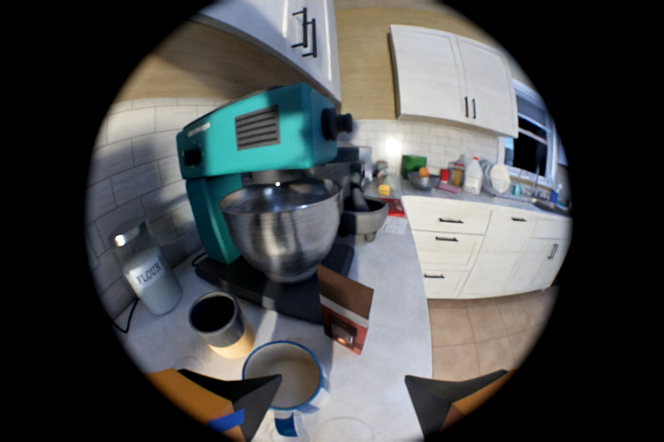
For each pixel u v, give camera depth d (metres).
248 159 0.212
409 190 0.963
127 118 0.159
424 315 0.240
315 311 0.240
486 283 0.914
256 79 0.362
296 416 0.094
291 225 0.210
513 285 0.824
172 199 0.354
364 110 1.285
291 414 0.078
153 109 0.226
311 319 0.237
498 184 0.840
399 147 1.325
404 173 1.237
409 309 0.259
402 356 0.180
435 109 0.858
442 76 0.735
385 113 1.244
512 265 0.785
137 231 0.177
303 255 0.240
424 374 0.143
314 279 0.308
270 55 0.247
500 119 0.684
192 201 0.302
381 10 0.736
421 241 0.970
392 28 0.655
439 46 0.619
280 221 0.204
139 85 0.124
